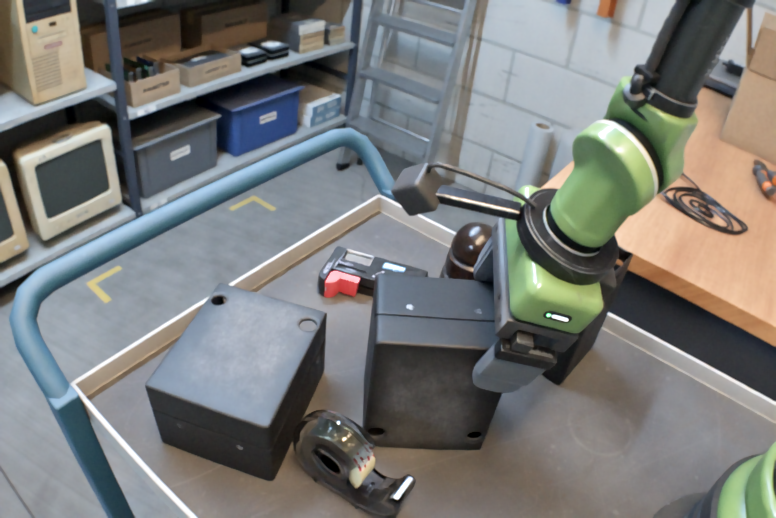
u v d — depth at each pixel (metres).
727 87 1.389
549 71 2.085
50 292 0.456
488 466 0.466
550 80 2.100
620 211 0.305
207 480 0.427
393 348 0.397
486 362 0.381
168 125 2.052
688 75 0.248
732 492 0.302
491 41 2.180
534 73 2.128
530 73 2.138
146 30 1.986
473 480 0.454
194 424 0.414
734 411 0.532
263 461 0.416
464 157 2.516
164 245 2.033
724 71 1.467
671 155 0.276
